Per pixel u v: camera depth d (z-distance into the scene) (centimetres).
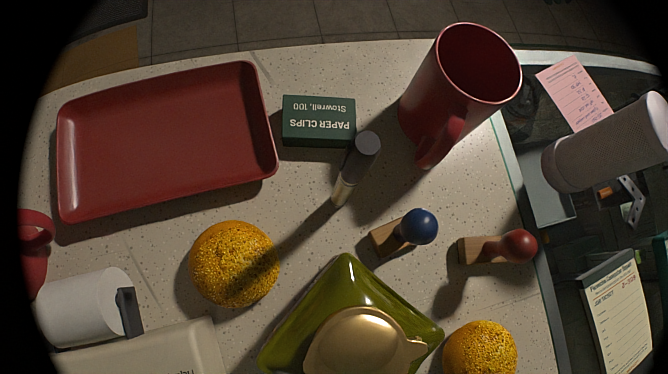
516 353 25.5
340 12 141.7
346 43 31.9
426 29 149.1
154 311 23.7
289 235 26.9
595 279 30.7
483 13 159.7
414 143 30.8
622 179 35.3
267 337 23.8
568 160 29.6
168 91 26.6
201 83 27.2
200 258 22.3
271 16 134.6
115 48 117.9
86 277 18.1
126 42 119.3
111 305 18.5
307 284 26.4
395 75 32.2
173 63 28.0
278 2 136.9
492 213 31.1
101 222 24.2
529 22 166.0
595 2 190.5
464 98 21.9
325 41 136.8
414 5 151.2
